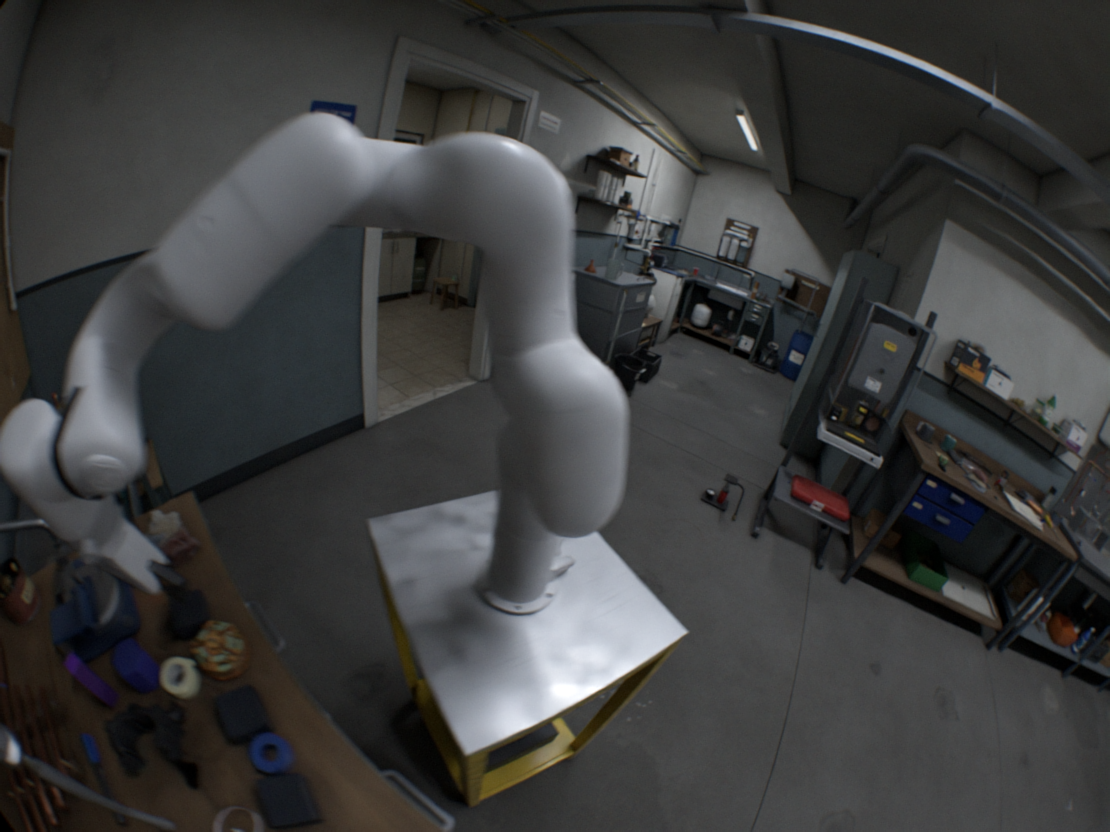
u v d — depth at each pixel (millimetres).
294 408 1766
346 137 183
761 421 3640
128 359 188
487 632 507
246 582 1170
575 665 489
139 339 198
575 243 3430
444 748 828
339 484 1813
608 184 3105
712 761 1005
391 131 1533
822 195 4449
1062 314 1118
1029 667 1128
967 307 1543
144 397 1002
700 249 5680
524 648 498
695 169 5156
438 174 221
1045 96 442
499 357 361
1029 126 532
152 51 412
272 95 960
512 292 318
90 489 135
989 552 1726
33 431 91
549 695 441
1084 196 580
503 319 336
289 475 1749
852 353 1807
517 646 498
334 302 1748
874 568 1800
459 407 2719
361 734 875
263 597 1152
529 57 1927
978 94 623
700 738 1089
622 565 675
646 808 843
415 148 298
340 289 1747
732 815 810
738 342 5389
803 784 888
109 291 154
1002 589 1605
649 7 1144
